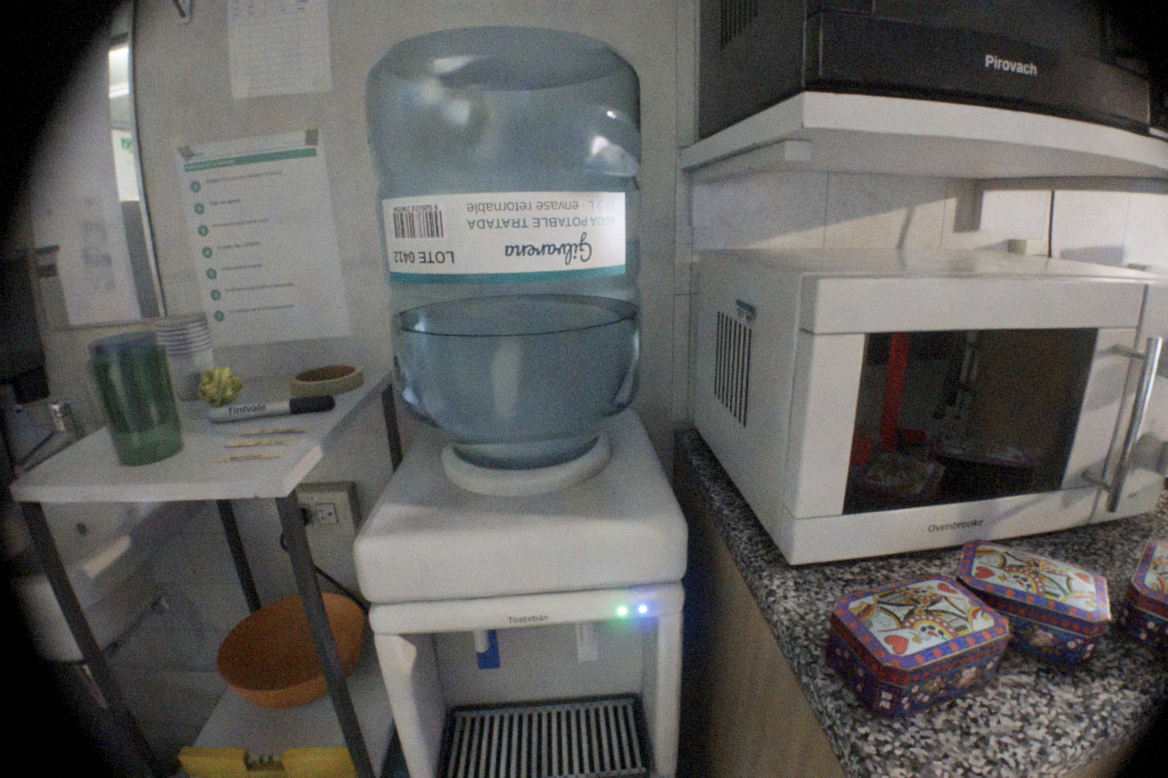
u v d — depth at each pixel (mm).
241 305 742
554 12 676
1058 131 393
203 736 648
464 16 665
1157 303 450
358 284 755
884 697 340
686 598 816
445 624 506
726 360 647
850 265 498
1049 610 366
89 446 508
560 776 585
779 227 785
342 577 894
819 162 627
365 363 790
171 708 949
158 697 939
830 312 419
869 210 790
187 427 561
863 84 399
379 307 768
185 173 680
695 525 738
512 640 655
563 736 637
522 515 514
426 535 486
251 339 751
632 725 651
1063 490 503
